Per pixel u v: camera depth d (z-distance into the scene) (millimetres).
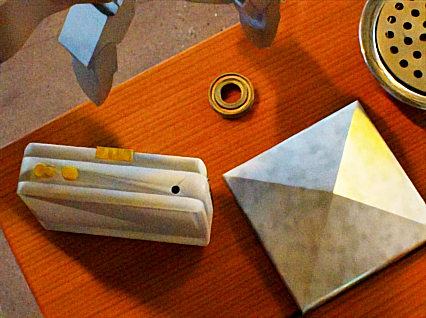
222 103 670
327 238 620
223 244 644
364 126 653
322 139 649
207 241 634
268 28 598
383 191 632
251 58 688
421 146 660
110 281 640
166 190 573
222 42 694
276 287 633
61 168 581
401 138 662
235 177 646
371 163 640
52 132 677
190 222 591
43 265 646
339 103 673
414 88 648
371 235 623
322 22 695
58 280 642
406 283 629
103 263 644
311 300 617
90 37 529
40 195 578
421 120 666
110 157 582
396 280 630
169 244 646
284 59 687
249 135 669
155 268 641
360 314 624
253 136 668
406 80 649
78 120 679
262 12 586
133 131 674
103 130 676
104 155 582
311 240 622
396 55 656
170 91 683
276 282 634
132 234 634
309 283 618
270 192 636
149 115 678
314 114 672
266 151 654
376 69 652
